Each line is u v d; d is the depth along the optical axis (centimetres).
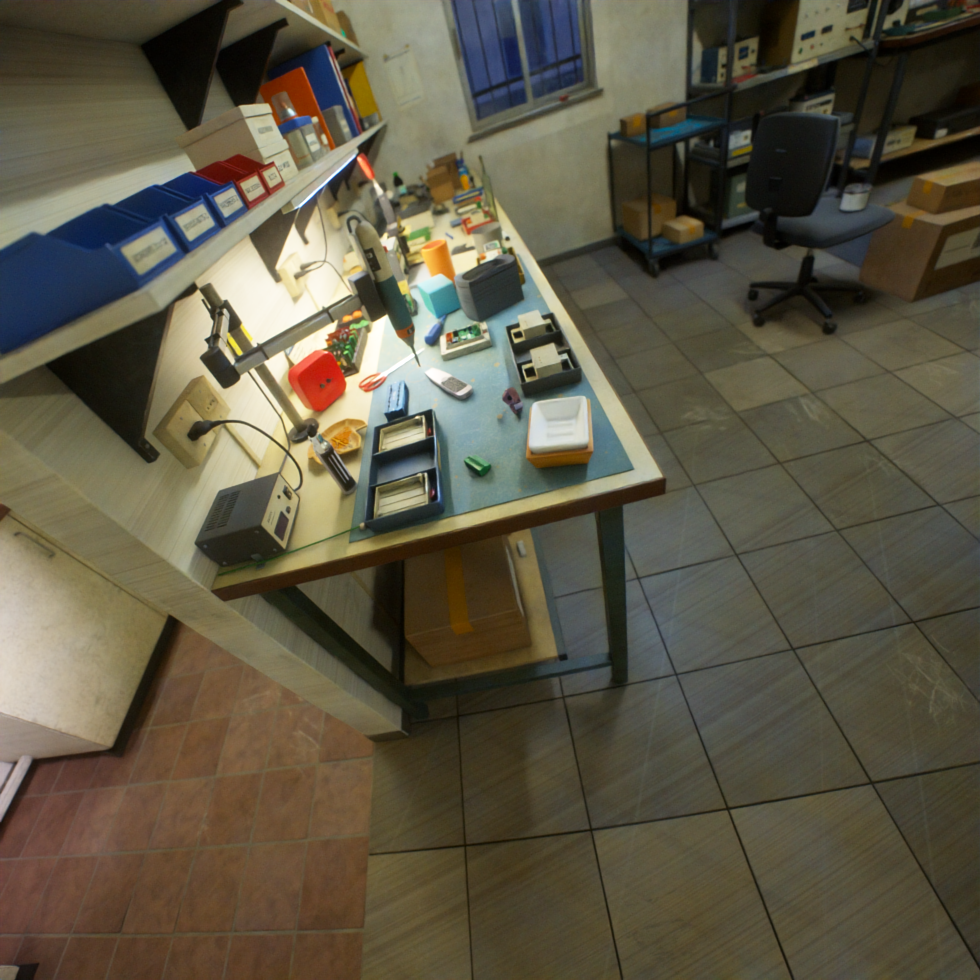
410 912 102.0
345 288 165.4
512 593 108.2
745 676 115.4
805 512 141.8
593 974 85.7
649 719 115.9
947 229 171.4
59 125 60.9
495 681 118.3
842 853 86.2
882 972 73.7
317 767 133.9
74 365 51.9
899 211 187.6
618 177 309.1
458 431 78.8
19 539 137.0
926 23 223.4
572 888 96.5
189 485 71.9
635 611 137.8
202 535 67.9
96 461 56.1
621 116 282.6
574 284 313.5
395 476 74.8
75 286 38.5
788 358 194.5
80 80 66.5
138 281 39.0
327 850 116.7
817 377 181.1
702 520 152.3
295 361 108.4
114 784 149.7
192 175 59.2
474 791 116.8
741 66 244.2
